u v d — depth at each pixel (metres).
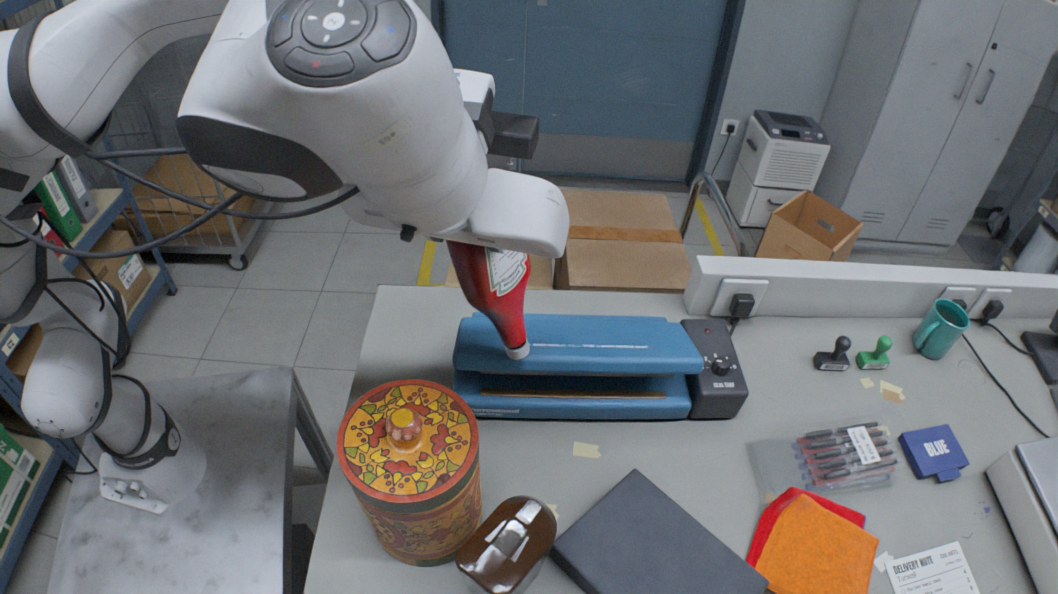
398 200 0.321
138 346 1.857
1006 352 0.842
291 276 2.196
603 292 0.941
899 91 1.867
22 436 1.348
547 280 1.390
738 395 0.699
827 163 2.392
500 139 0.428
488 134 0.364
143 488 0.750
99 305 0.614
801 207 2.302
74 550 0.688
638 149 2.723
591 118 2.611
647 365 0.665
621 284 1.093
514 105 2.569
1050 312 0.904
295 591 1.050
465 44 2.355
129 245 1.792
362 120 0.234
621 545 0.563
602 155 2.754
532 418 0.744
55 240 1.401
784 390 0.785
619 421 0.743
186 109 0.260
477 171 0.349
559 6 2.226
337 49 0.214
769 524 0.610
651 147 2.712
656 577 0.534
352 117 0.231
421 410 0.519
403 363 0.808
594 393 0.723
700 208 2.682
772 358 0.834
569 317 0.794
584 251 1.170
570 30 2.301
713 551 0.554
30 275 0.481
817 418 0.744
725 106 2.433
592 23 2.277
